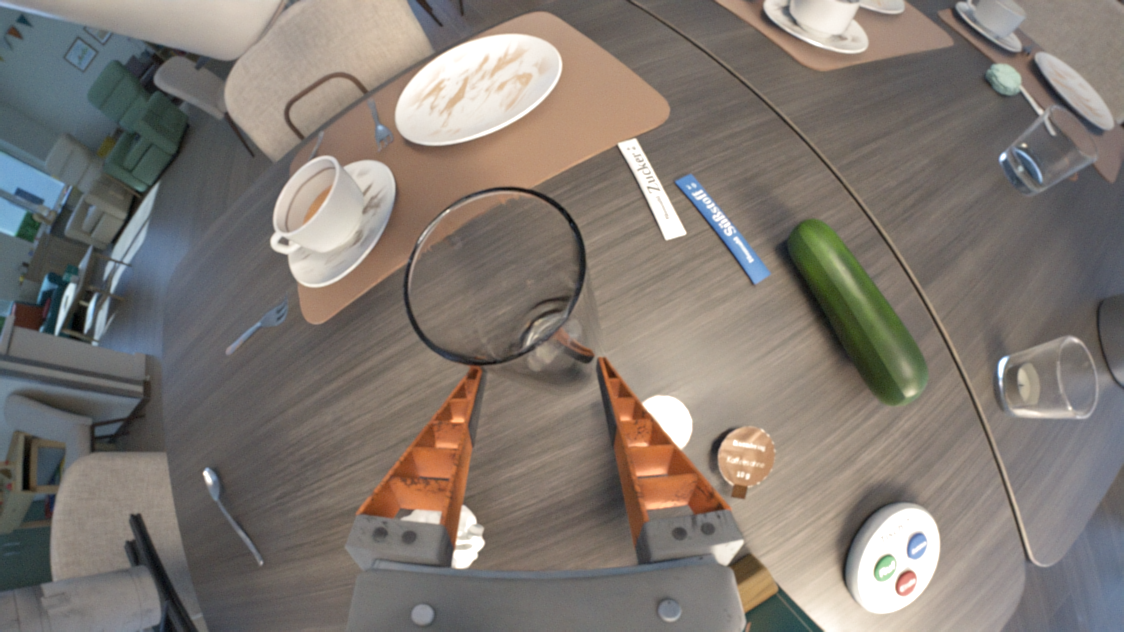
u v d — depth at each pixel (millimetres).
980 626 122
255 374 309
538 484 235
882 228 232
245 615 238
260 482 275
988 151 221
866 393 205
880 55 275
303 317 312
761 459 195
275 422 288
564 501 229
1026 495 140
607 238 272
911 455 184
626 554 212
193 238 1701
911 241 223
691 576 75
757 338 233
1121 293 124
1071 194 179
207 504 283
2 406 626
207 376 329
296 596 237
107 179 2027
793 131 276
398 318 288
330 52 522
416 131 322
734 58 306
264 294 335
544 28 363
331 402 281
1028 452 149
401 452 258
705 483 108
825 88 278
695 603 68
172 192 2088
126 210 2280
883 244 228
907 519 160
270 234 361
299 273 302
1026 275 184
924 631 138
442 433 139
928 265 215
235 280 357
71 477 287
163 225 1953
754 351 231
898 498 179
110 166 1805
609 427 151
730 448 201
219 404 312
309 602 234
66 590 137
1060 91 186
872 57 276
